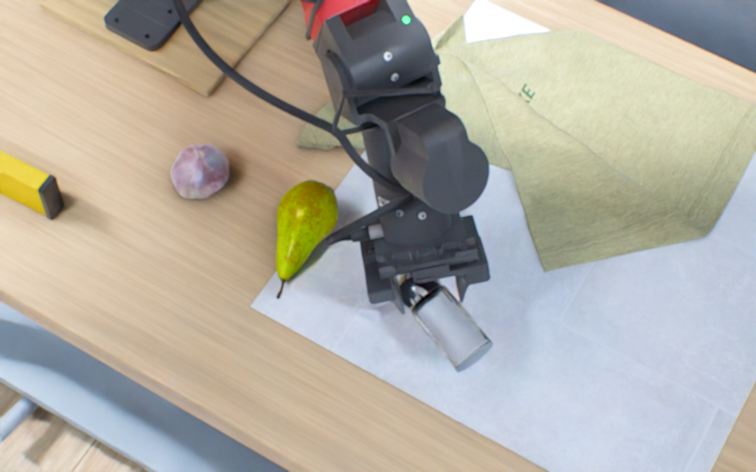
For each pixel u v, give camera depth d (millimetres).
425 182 1023
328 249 1349
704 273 1341
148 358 1287
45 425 2047
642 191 1365
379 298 1118
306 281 1331
